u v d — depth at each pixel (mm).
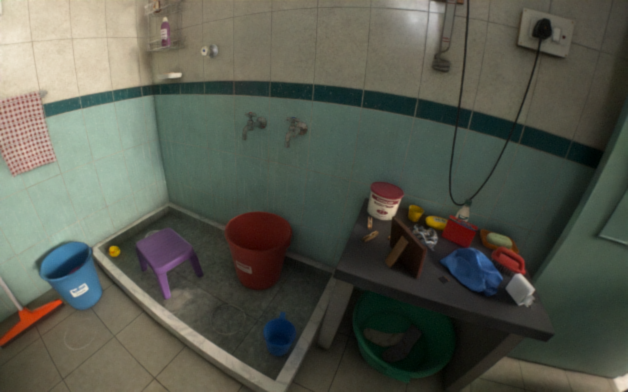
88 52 924
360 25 693
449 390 630
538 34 371
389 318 978
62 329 816
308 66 853
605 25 268
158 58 1226
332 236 1120
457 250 605
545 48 392
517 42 445
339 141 920
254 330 929
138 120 1334
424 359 768
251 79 999
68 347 748
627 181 296
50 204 961
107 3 898
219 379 755
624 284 346
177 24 1061
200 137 1302
